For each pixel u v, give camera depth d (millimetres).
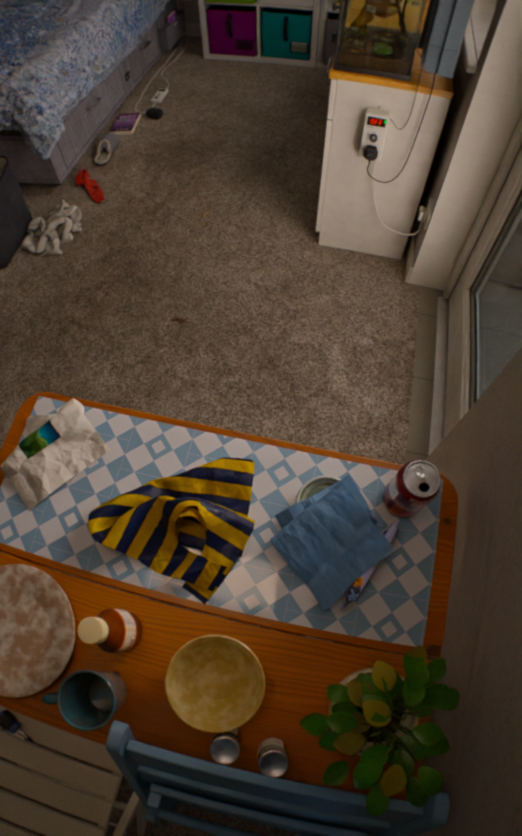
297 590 695
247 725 611
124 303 1858
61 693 552
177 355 1746
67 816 769
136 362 1737
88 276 1928
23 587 688
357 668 642
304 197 2109
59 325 1822
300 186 2145
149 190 2159
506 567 554
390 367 1707
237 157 2256
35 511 752
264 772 523
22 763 808
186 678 624
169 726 611
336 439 1592
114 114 2496
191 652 628
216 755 533
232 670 640
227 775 477
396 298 1843
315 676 640
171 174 2208
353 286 1871
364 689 442
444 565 704
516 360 659
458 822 461
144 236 2019
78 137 2156
